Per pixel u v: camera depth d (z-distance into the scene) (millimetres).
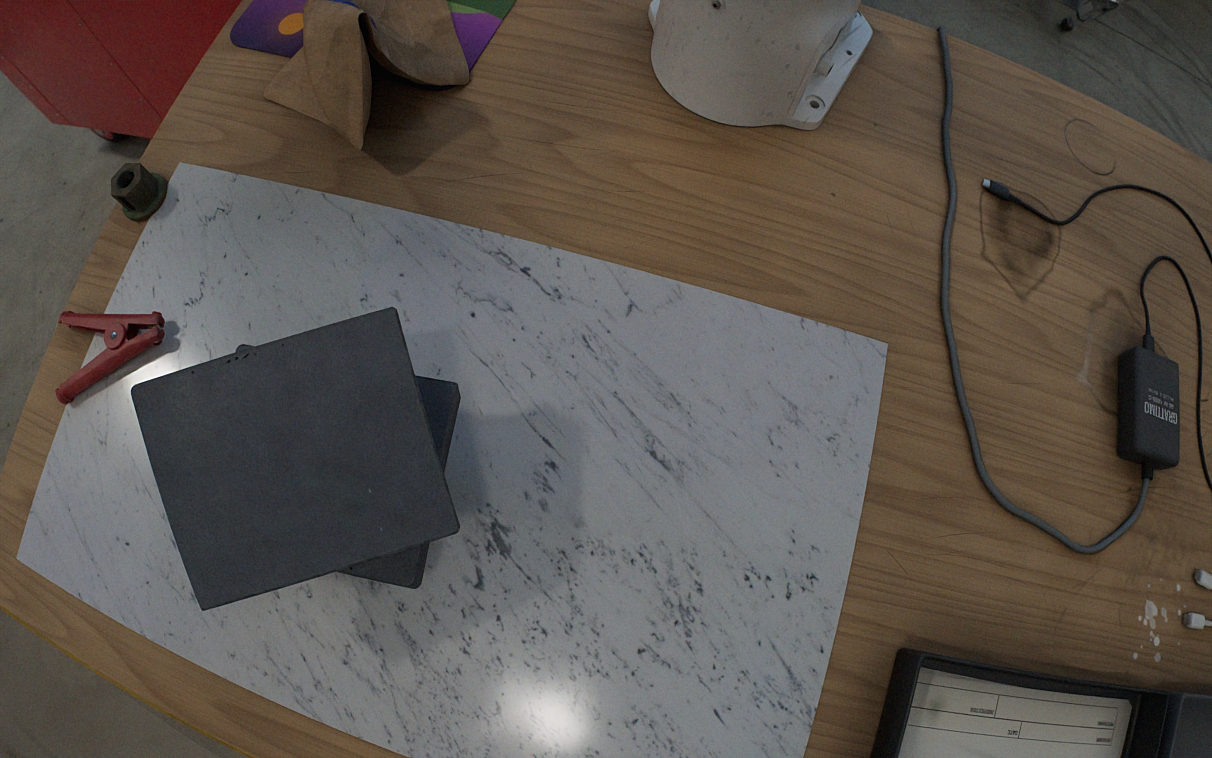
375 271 466
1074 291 472
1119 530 410
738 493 424
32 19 952
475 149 498
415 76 485
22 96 1644
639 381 444
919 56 539
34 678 1154
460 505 419
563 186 488
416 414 334
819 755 375
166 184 488
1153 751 336
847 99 520
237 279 464
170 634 388
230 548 306
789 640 396
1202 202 509
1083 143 519
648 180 491
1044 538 415
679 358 449
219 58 531
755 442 433
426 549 374
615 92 515
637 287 464
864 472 428
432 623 397
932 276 472
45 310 1419
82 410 432
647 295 462
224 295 460
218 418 305
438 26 529
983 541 415
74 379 424
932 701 378
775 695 386
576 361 448
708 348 452
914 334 458
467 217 480
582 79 519
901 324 460
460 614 399
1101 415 442
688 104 506
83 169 1545
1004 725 371
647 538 415
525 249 472
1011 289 471
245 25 542
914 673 359
